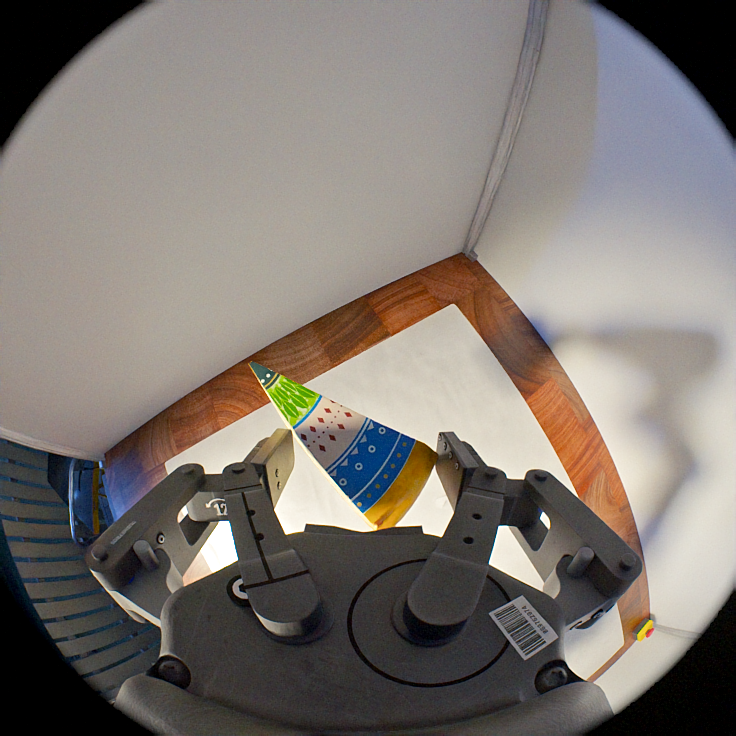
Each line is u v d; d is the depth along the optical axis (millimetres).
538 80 166
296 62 122
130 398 376
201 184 195
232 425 469
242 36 69
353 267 466
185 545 55
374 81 172
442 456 115
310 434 106
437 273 586
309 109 181
